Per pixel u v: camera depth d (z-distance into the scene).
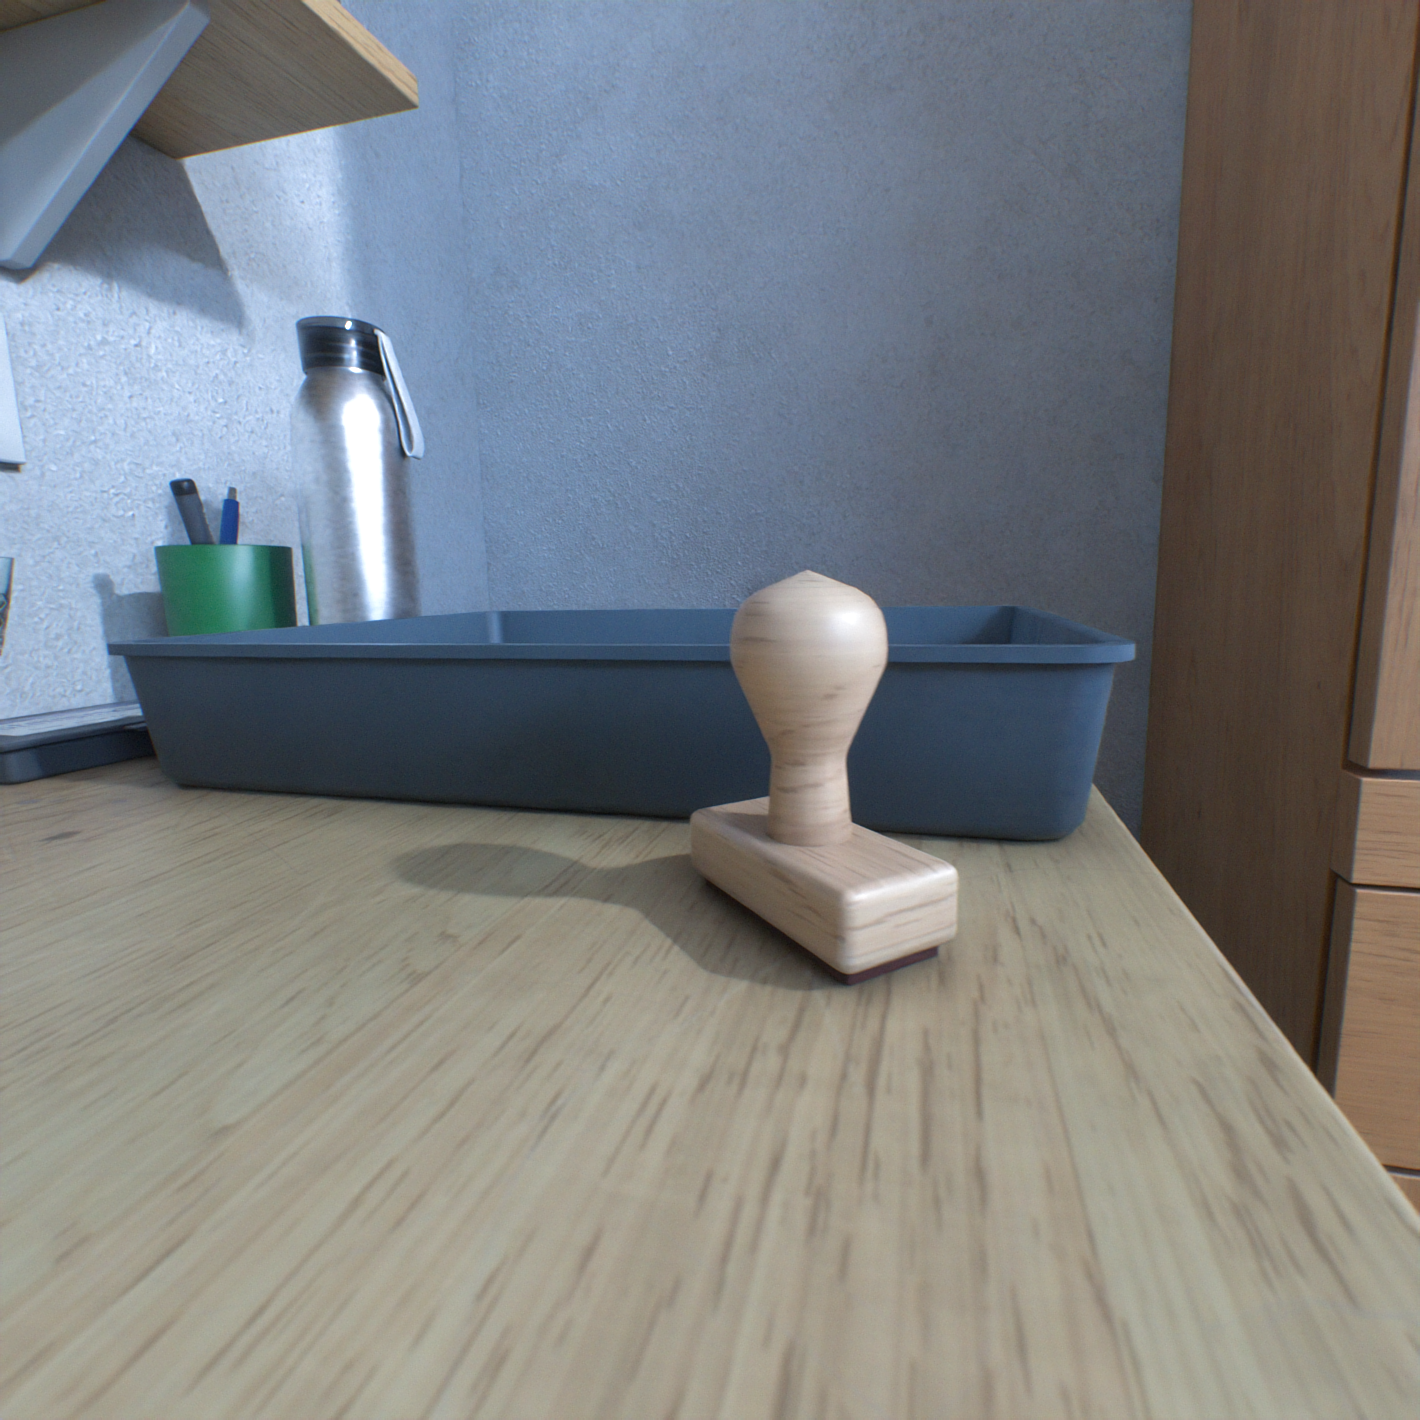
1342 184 0.400
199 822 0.242
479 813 0.245
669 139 0.790
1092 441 0.729
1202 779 0.588
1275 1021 0.457
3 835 0.233
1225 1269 0.080
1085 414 0.727
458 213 0.853
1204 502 0.596
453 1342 0.074
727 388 0.812
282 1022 0.129
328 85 0.458
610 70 0.795
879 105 0.734
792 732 0.148
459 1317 0.077
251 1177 0.095
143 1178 0.096
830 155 0.752
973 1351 0.072
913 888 0.137
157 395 0.528
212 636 0.310
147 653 0.263
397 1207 0.090
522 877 0.191
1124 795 0.769
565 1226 0.087
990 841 0.209
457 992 0.138
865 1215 0.088
